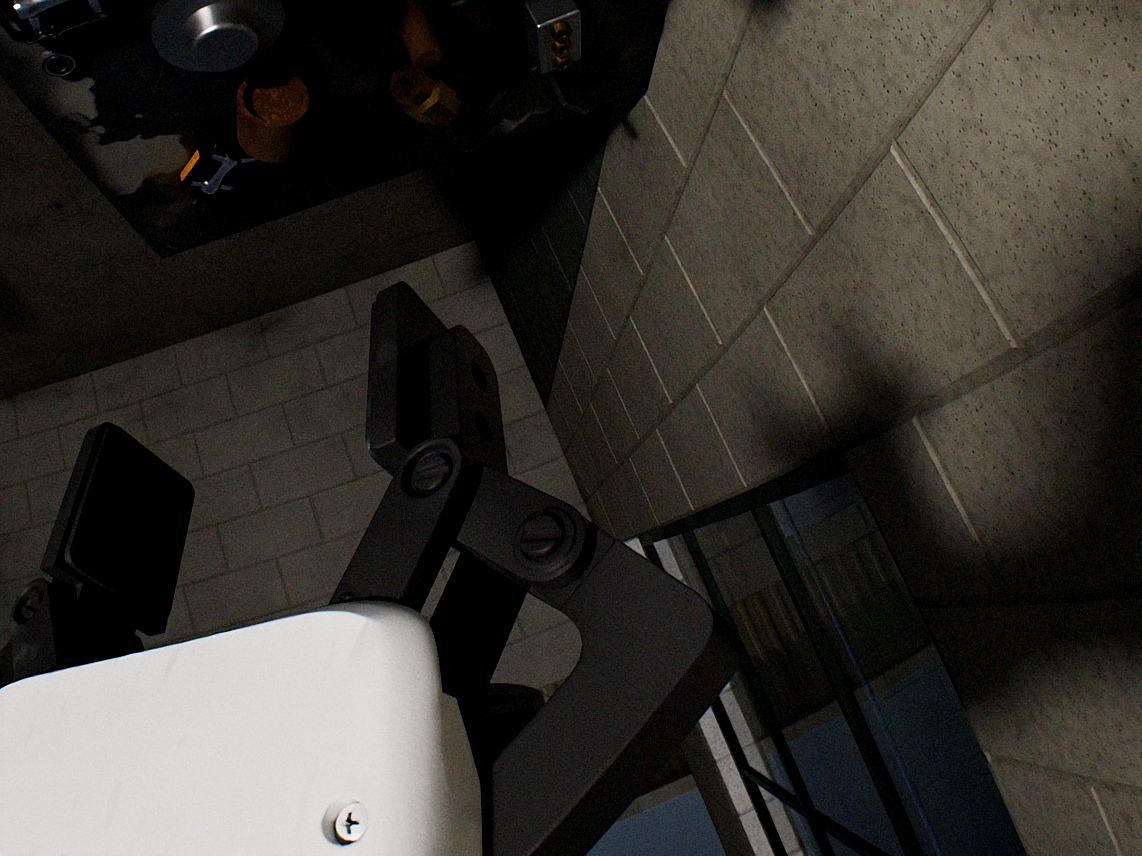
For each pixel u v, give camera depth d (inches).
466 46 34.96
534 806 3.04
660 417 62.83
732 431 47.26
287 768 3.16
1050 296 19.04
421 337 6.00
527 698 4.28
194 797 3.19
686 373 52.72
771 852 77.45
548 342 103.07
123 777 3.45
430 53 26.97
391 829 2.77
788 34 28.77
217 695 3.70
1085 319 18.05
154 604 6.23
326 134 36.70
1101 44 15.43
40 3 24.05
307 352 134.31
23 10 23.91
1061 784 20.94
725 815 85.63
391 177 41.87
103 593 5.94
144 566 6.39
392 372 5.38
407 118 37.93
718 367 46.58
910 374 26.93
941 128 21.98
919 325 25.68
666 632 3.41
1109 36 15.14
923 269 24.70
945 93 21.37
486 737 4.35
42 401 132.12
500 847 2.95
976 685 26.01
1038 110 17.96
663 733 3.21
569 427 109.06
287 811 2.97
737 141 35.65
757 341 39.95
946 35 20.64
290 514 120.44
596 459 96.52
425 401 5.46
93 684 4.22
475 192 122.32
